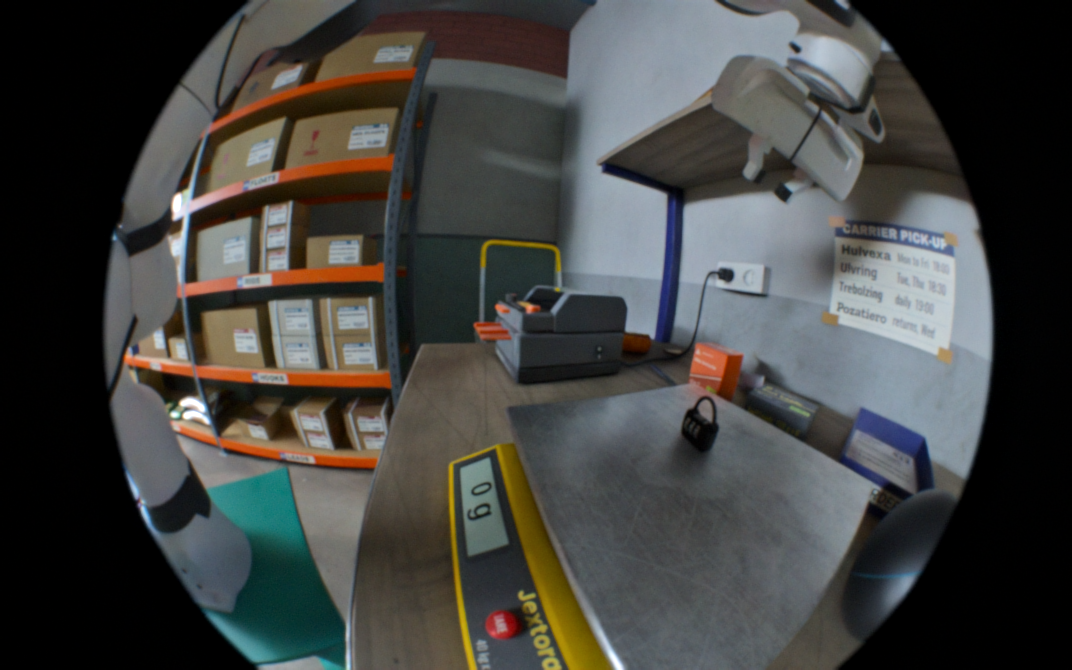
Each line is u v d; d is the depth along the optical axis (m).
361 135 0.791
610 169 0.612
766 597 0.055
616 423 0.248
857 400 0.259
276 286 1.144
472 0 0.874
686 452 0.198
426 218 1.435
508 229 1.624
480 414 0.327
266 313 0.849
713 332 0.642
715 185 0.582
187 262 0.449
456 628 0.078
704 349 0.399
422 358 0.509
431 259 1.507
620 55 0.839
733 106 0.129
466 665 0.055
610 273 1.140
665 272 0.761
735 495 0.139
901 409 0.154
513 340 0.424
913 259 0.127
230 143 0.426
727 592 0.069
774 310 0.464
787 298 0.430
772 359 0.469
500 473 0.187
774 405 0.265
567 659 0.054
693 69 0.513
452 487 0.183
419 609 0.085
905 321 0.160
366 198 1.220
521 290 1.748
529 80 1.375
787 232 0.409
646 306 0.919
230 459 0.687
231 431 0.781
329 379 0.941
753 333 0.521
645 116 0.797
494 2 0.930
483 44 1.170
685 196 0.696
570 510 0.141
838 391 0.304
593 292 1.291
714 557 0.094
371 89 0.767
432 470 0.214
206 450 0.586
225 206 0.646
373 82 0.685
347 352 0.999
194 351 0.556
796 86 0.083
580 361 0.455
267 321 0.859
